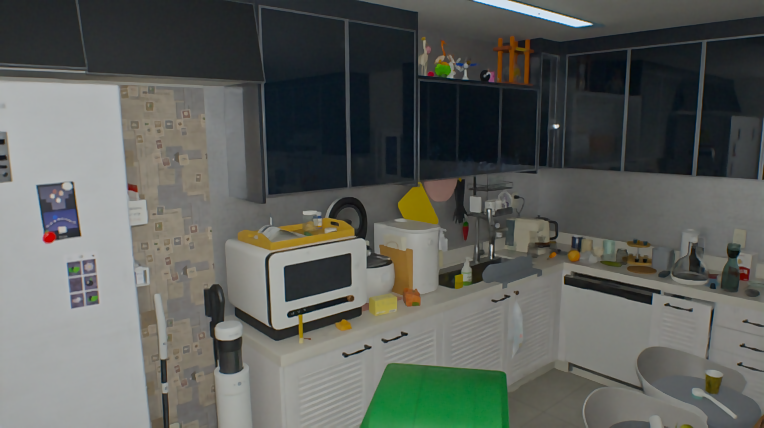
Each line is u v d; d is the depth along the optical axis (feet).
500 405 5.744
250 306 7.626
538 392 11.308
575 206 13.443
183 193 7.749
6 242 4.507
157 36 6.066
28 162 4.549
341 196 9.726
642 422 7.189
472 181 12.240
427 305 8.919
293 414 7.266
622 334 10.750
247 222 8.504
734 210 10.704
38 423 4.835
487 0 7.972
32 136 4.545
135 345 5.370
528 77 11.543
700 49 9.857
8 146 4.431
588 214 13.197
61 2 5.389
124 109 7.060
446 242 11.548
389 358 8.433
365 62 8.336
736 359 9.308
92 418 5.161
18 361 4.670
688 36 9.995
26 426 4.769
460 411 5.656
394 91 8.821
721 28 9.551
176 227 7.740
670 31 10.230
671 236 11.727
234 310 8.534
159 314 6.757
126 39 5.831
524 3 8.158
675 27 10.151
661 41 10.381
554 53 11.958
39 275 4.710
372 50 8.401
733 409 7.455
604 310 10.925
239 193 7.937
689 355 8.622
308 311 7.559
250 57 6.841
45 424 4.877
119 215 5.119
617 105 11.209
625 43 10.927
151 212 7.470
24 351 4.695
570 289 11.427
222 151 8.073
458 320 9.506
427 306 8.869
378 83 8.568
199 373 8.255
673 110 10.363
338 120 8.122
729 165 9.722
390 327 8.251
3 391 4.614
